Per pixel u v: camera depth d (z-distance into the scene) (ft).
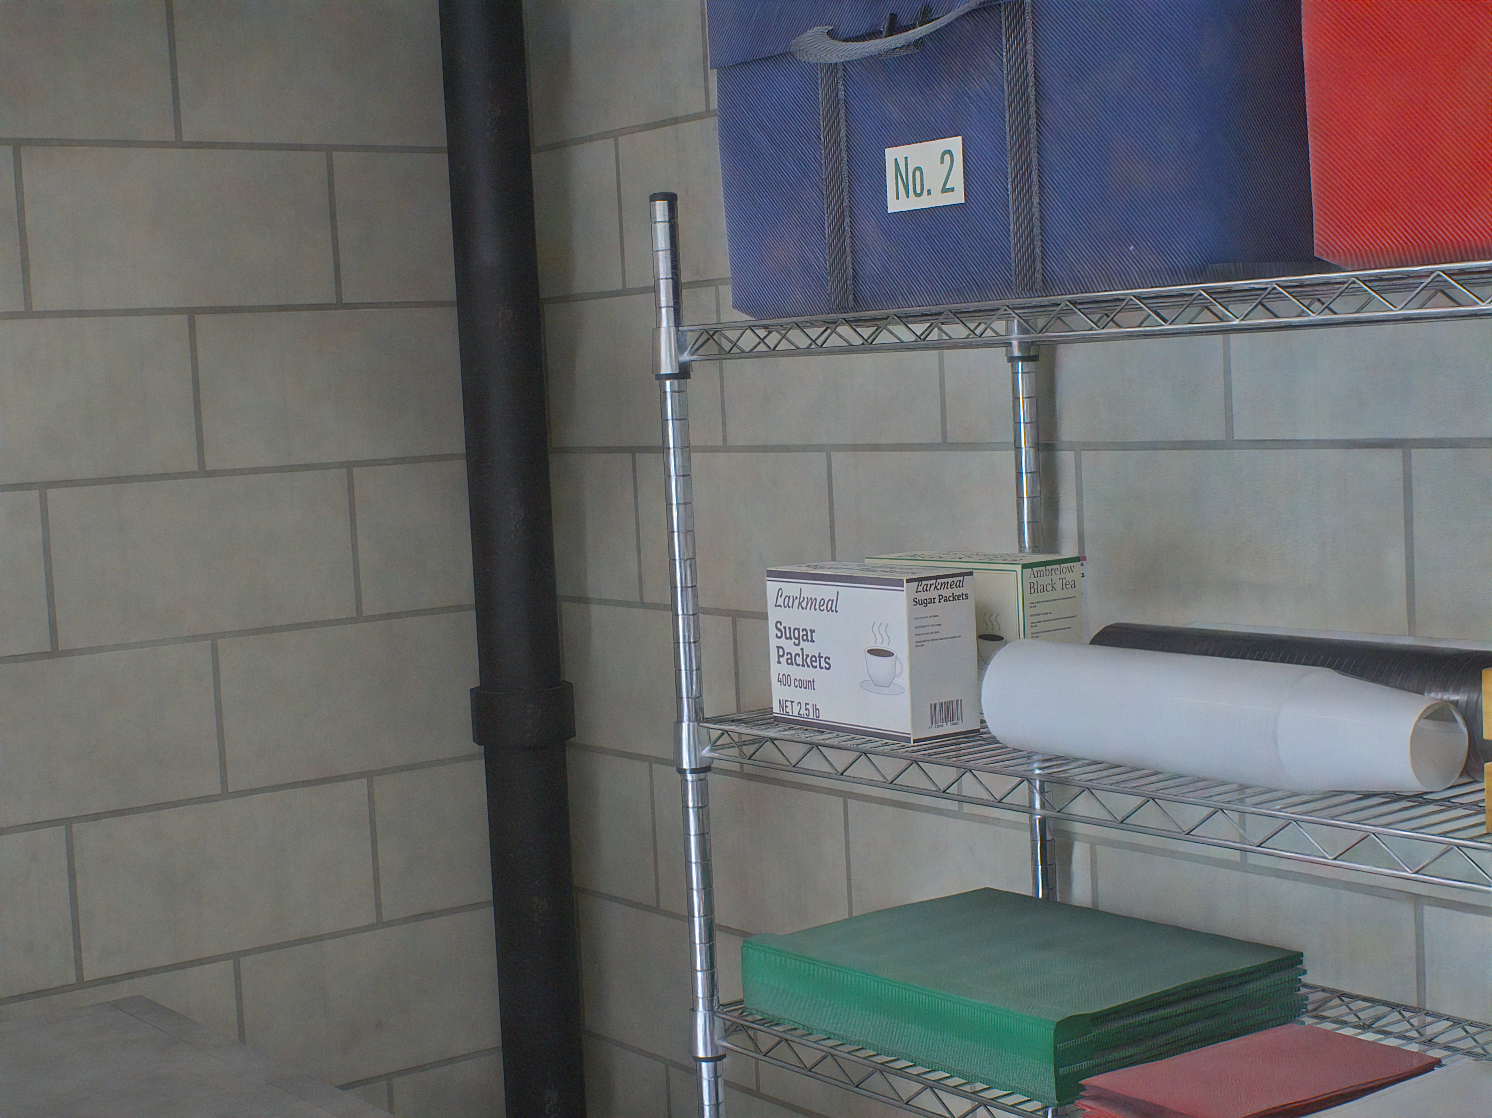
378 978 10.050
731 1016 6.969
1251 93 5.216
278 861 9.749
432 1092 10.230
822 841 9.067
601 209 9.913
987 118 5.737
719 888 9.664
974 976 6.458
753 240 6.553
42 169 9.044
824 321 6.874
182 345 9.412
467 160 9.699
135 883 9.379
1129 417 7.542
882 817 8.755
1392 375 6.693
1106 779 7.778
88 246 9.165
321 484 9.802
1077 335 5.539
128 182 9.252
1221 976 6.330
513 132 9.714
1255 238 5.240
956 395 8.205
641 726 10.028
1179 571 7.427
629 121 9.684
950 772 8.416
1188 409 7.334
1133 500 7.561
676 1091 10.067
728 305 9.244
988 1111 6.063
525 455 9.807
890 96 6.017
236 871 9.638
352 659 9.919
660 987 10.094
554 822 9.963
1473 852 6.617
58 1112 7.553
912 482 8.440
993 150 5.729
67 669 9.178
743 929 9.551
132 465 9.305
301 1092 7.636
